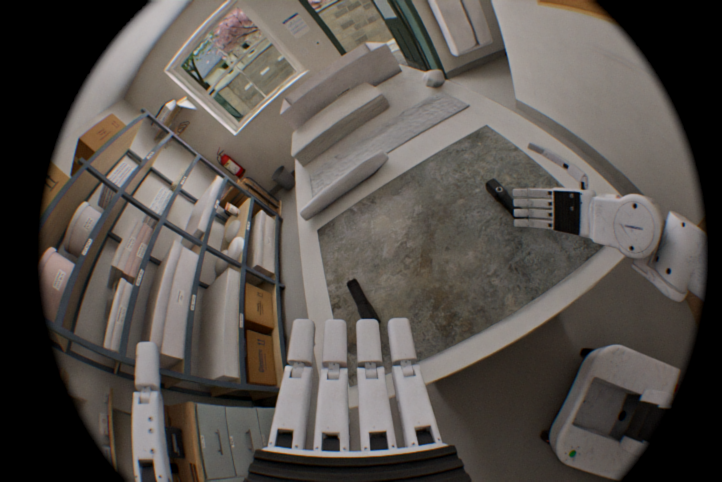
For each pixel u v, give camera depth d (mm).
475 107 695
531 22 780
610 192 347
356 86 1178
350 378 495
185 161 2174
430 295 495
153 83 1366
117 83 894
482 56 2271
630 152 733
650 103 384
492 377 1028
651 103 377
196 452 643
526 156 510
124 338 642
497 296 419
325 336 129
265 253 2166
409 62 3060
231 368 1209
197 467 585
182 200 1962
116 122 871
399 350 124
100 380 568
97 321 729
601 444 356
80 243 588
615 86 563
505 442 812
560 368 848
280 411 85
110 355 524
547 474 582
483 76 2201
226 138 2366
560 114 1225
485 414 947
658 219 122
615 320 756
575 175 267
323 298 647
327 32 1762
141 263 915
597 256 329
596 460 330
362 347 125
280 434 77
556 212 322
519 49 1111
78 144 541
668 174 478
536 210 366
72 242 536
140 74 1173
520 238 441
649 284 669
